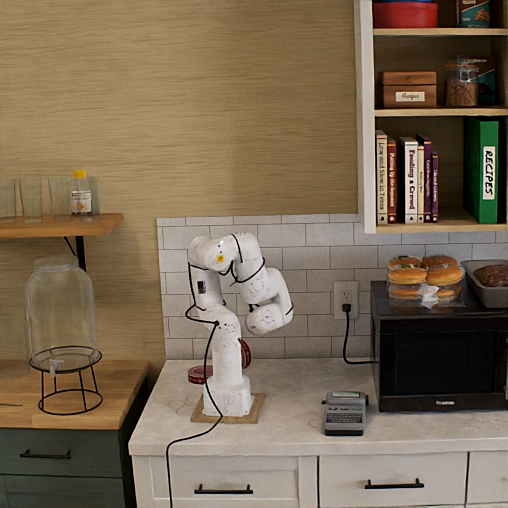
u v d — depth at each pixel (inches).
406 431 86.86
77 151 105.03
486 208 92.09
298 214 105.12
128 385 102.28
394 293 93.52
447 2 97.49
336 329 108.26
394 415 90.94
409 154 91.93
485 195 91.74
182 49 101.21
